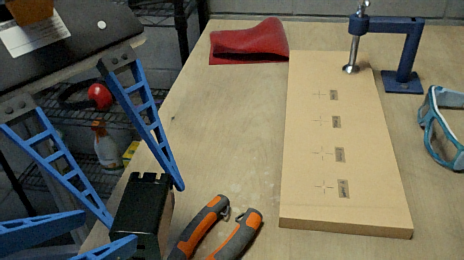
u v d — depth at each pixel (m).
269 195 0.474
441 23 1.065
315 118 0.559
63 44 0.261
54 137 0.252
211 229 0.438
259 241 0.423
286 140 0.524
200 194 0.481
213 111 0.619
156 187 0.272
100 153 1.469
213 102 0.639
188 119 0.606
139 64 0.286
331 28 0.842
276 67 0.720
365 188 0.450
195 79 0.700
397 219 0.413
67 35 0.263
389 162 0.481
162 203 0.262
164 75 1.345
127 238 0.229
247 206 0.462
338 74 0.651
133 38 0.292
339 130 0.535
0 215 1.655
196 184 0.495
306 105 0.586
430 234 0.419
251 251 0.413
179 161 0.530
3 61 0.243
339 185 0.455
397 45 0.765
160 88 1.351
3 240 0.210
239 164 0.520
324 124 0.547
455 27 0.815
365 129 0.534
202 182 0.497
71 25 0.265
